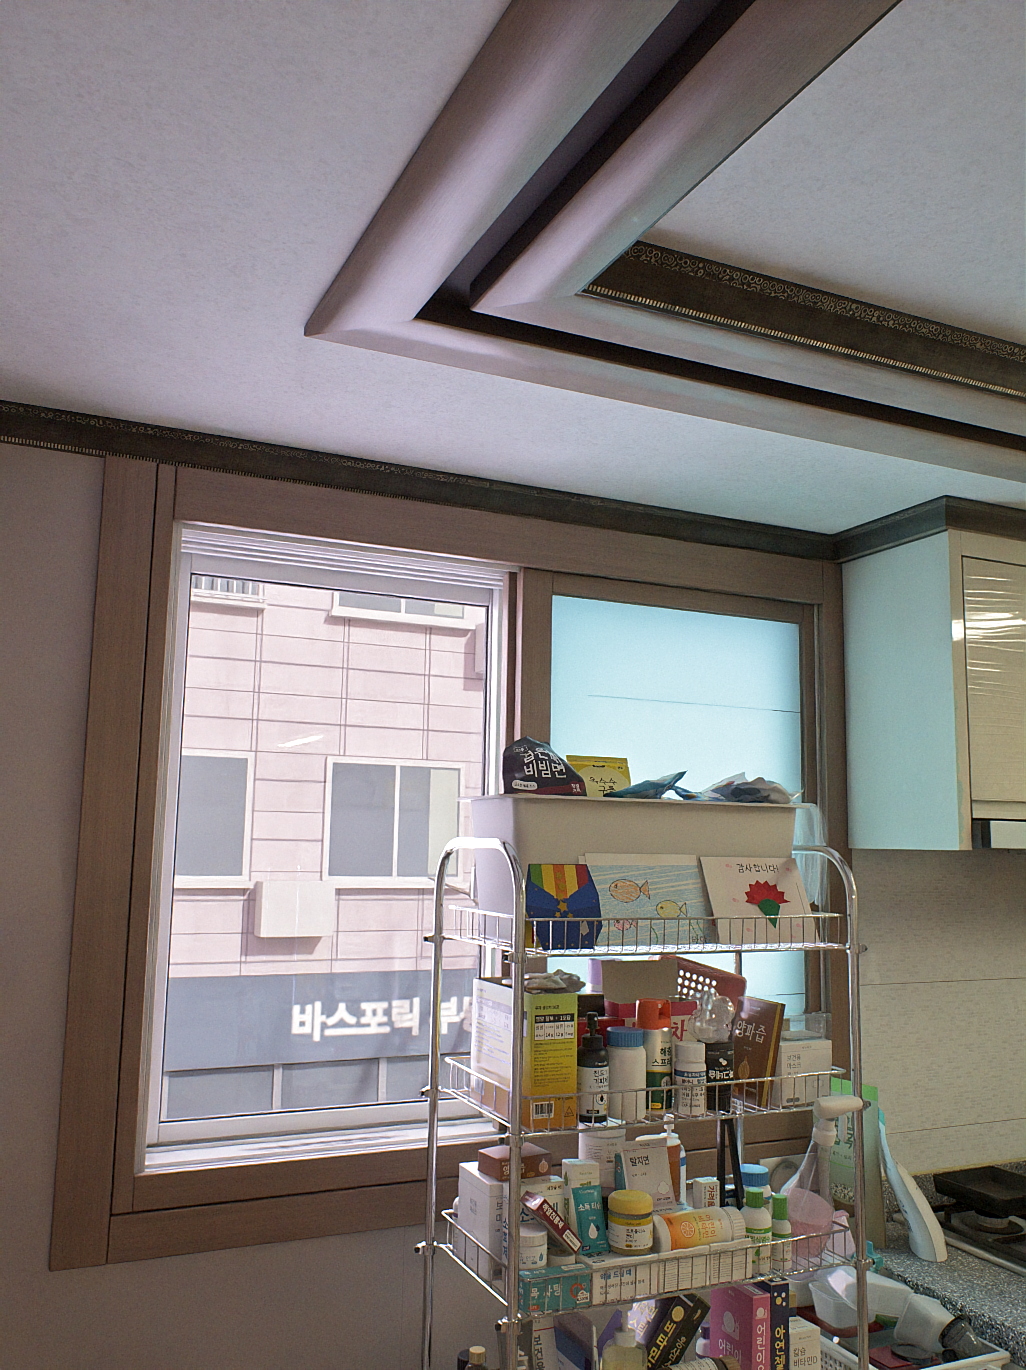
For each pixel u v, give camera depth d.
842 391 1.617
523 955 1.463
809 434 1.787
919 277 1.418
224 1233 1.768
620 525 2.231
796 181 1.218
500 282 1.320
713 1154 2.148
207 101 1.026
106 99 1.025
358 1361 1.850
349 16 0.917
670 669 2.279
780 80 0.964
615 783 1.831
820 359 1.512
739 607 2.354
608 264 1.279
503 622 2.186
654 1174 1.650
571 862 1.635
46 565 1.791
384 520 2.018
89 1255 1.685
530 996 1.492
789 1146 2.221
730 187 1.232
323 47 0.953
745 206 1.268
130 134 1.076
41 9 0.915
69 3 0.908
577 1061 1.527
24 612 1.769
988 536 2.222
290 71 0.984
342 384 1.657
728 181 1.221
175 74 0.990
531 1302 1.433
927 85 1.062
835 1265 1.629
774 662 2.390
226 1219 1.771
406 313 1.402
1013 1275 1.977
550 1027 1.495
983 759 2.147
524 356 1.520
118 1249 1.702
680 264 1.374
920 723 2.206
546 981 1.548
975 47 1.010
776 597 2.367
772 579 2.365
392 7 0.906
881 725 2.302
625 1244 1.511
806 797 2.370
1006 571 2.231
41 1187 1.687
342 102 1.024
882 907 2.401
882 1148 2.128
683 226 1.311
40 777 1.751
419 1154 1.914
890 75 1.049
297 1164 1.829
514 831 1.614
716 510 2.244
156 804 1.819
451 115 1.019
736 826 1.756
